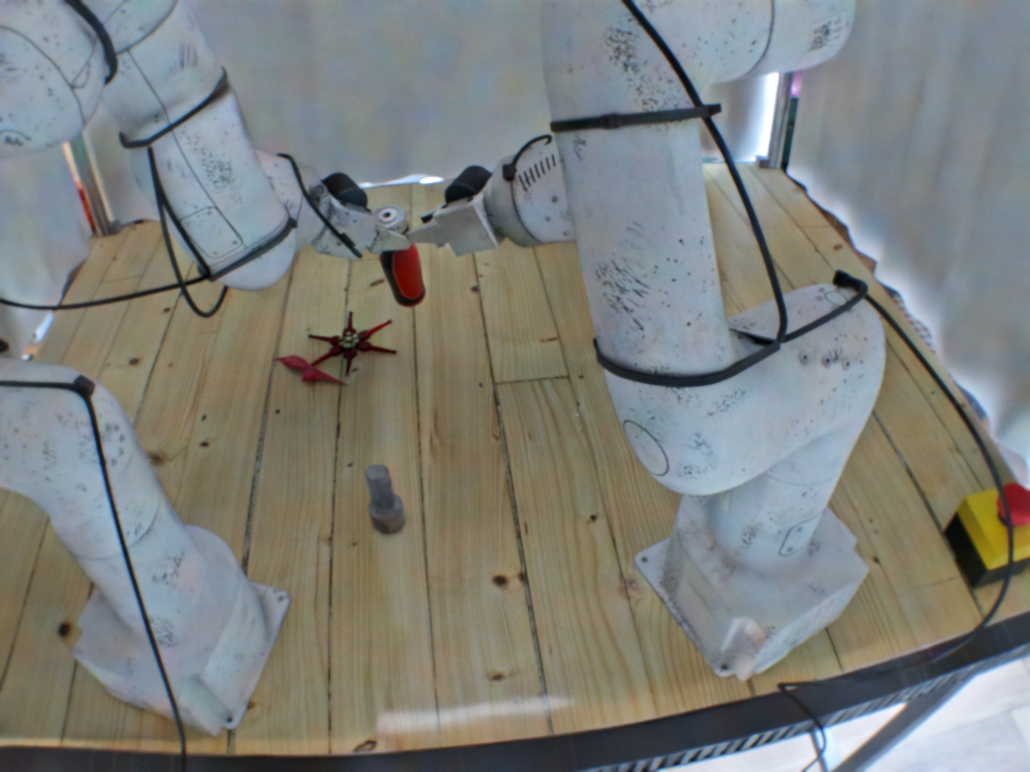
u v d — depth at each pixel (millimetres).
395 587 563
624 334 311
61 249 916
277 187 512
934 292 766
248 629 487
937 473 626
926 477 623
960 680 506
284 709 482
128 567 329
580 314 817
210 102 385
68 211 911
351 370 757
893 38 730
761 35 273
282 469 657
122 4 305
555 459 660
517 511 618
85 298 887
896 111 770
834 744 1007
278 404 721
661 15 244
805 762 1178
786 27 277
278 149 1014
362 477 649
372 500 585
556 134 302
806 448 397
